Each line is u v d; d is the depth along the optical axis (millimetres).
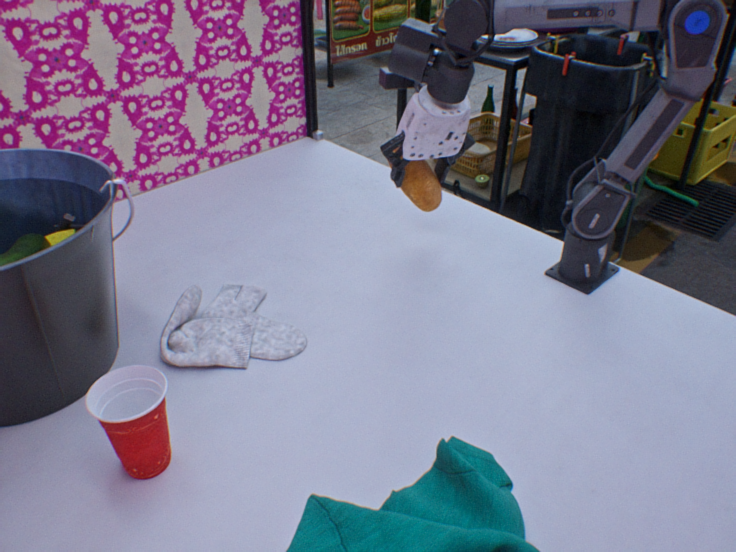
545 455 709
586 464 698
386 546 596
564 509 651
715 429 741
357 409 766
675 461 702
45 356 700
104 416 656
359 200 1217
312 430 738
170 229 1123
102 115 1121
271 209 1186
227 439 726
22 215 857
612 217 894
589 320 911
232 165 1349
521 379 810
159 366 828
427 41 851
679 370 824
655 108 822
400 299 952
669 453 711
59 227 826
